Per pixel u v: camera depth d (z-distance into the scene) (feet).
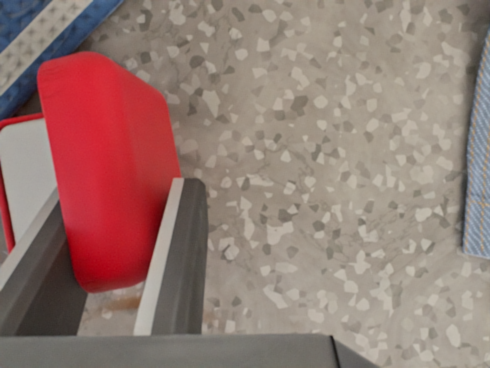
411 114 0.568
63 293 0.332
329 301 0.555
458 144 0.569
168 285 0.287
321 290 0.555
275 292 0.553
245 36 0.562
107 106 0.343
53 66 0.344
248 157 0.557
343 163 0.562
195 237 0.336
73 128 0.338
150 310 0.269
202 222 0.372
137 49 0.555
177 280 0.291
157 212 0.383
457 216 0.566
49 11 0.536
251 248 0.553
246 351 0.207
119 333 0.543
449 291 0.562
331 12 0.568
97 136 0.338
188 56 0.558
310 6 0.567
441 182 0.567
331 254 0.557
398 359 0.557
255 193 0.556
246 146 0.557
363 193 0.562
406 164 0.565
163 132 0.446
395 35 0.571
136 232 0.343
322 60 0.565
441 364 0.559
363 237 0.560
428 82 0.570
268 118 0.560
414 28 0.572
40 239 0.325
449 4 0.575
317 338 0.213
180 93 0.556
